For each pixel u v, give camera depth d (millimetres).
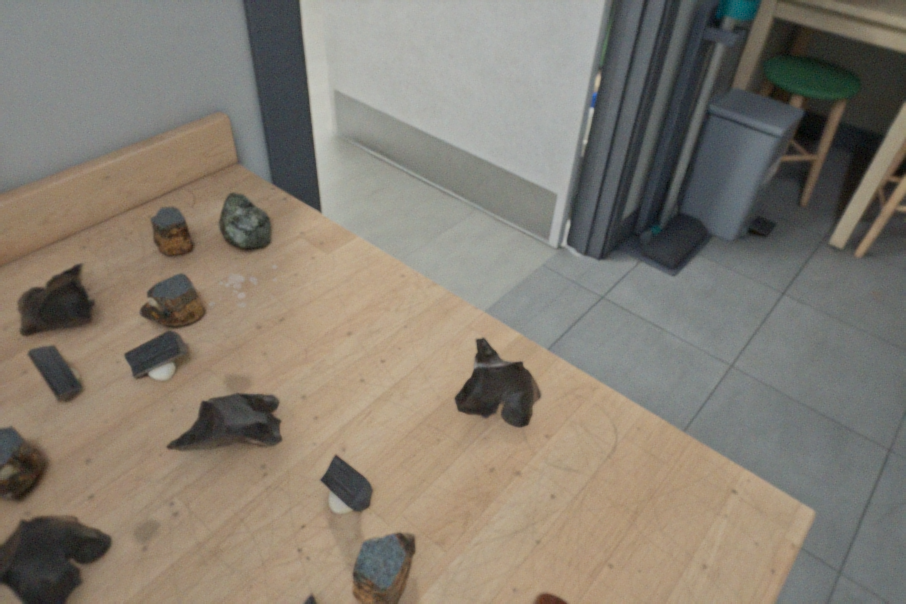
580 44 1675
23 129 597
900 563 1362
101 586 408
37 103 595
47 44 579
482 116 2012
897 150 1911
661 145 1926
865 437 1602
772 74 2090
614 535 450
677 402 1653
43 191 619
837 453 1561
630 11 1585
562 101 1796
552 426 515
